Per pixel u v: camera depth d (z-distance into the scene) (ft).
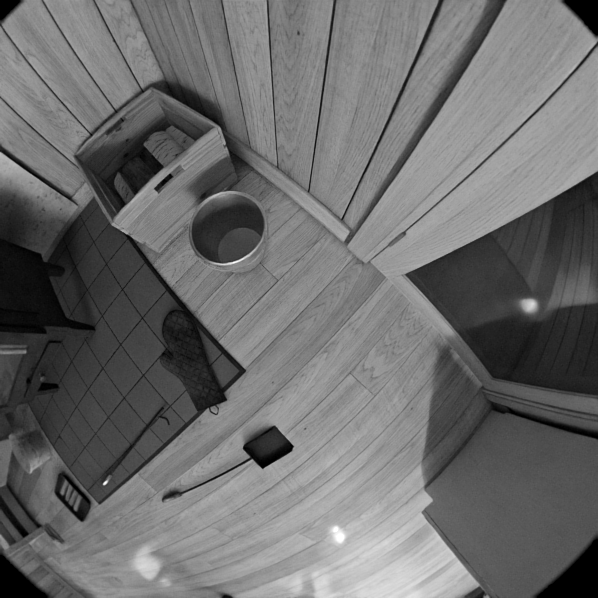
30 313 1.491
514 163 0.653
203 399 2.390
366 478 2.329
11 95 0.655
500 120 0.554
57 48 0.722
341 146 1.537
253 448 2.398
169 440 2.373
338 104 1.207
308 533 2.166
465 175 0.922
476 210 1.038
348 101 1.134
